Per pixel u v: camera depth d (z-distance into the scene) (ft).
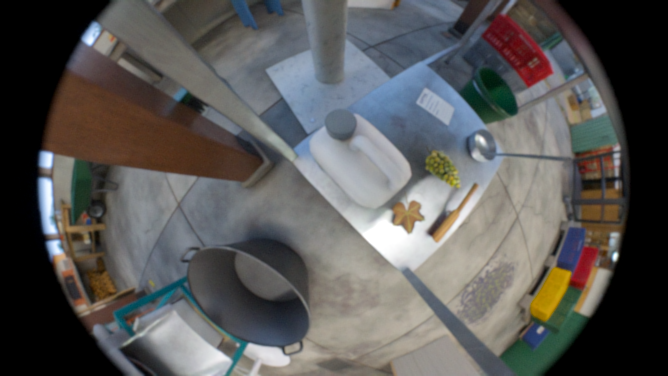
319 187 1.628
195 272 1.397
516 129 2.369
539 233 2.143
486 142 1.591
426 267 2.206
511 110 1.621
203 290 1.442
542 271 1.938
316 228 2.282
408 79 1.715
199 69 0.297
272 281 2.202
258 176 2.192
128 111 0.323
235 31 2.668
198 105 1.100
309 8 0.972
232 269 2.138
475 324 2.005
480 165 1.623
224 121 2.429
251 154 1.810
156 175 2.386
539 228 2.156
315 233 2.277
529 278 2.027
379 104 1.688
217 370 0.519
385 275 2.211
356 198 0.961
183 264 2.236
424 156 1.639
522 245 2.151
